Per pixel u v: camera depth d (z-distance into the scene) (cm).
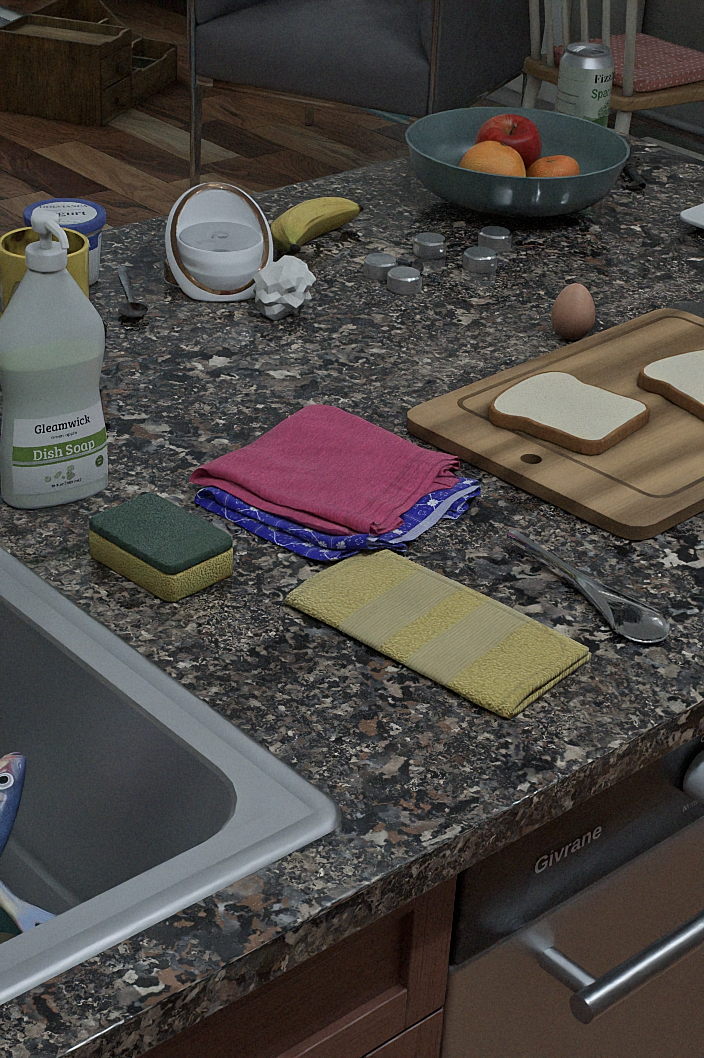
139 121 520.1
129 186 472.7
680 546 140.7
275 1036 111.0
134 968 98.4
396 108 436.7
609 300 182.9
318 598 129.7
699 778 129.7
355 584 131.3
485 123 205.2
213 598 131.0
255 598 131.3
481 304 180.4
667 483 146.2
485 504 145.0
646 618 131.1
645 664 126.3
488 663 123.5
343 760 115.2
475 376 165.8
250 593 131.9
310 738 117.0
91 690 122.7
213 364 165.4
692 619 131.6
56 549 135.9
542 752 116.9
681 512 143.0
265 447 148.3
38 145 497.7
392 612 128.6
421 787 113.2
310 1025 113.1
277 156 499.1
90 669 122.5
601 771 117.6
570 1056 137.9
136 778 121.2
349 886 104.9
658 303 182.8
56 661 125.4
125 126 515.6
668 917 139.4
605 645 128.1
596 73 217.4
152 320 173.2
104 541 133.0
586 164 209.5
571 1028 136.1
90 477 142.0
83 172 480.4
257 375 163.8
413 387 163.1
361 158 501.0
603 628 130.0
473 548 138.9
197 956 99.4
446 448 152.1
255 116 529.3
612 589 132.4
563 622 130.5
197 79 459.3
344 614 128.4
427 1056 122.8
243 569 134.7
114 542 132.1
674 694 123.3
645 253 194.7
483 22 442.7
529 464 147.9
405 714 119.8
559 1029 134.9
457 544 139.4
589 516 142.8
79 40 515.9
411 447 148.7
